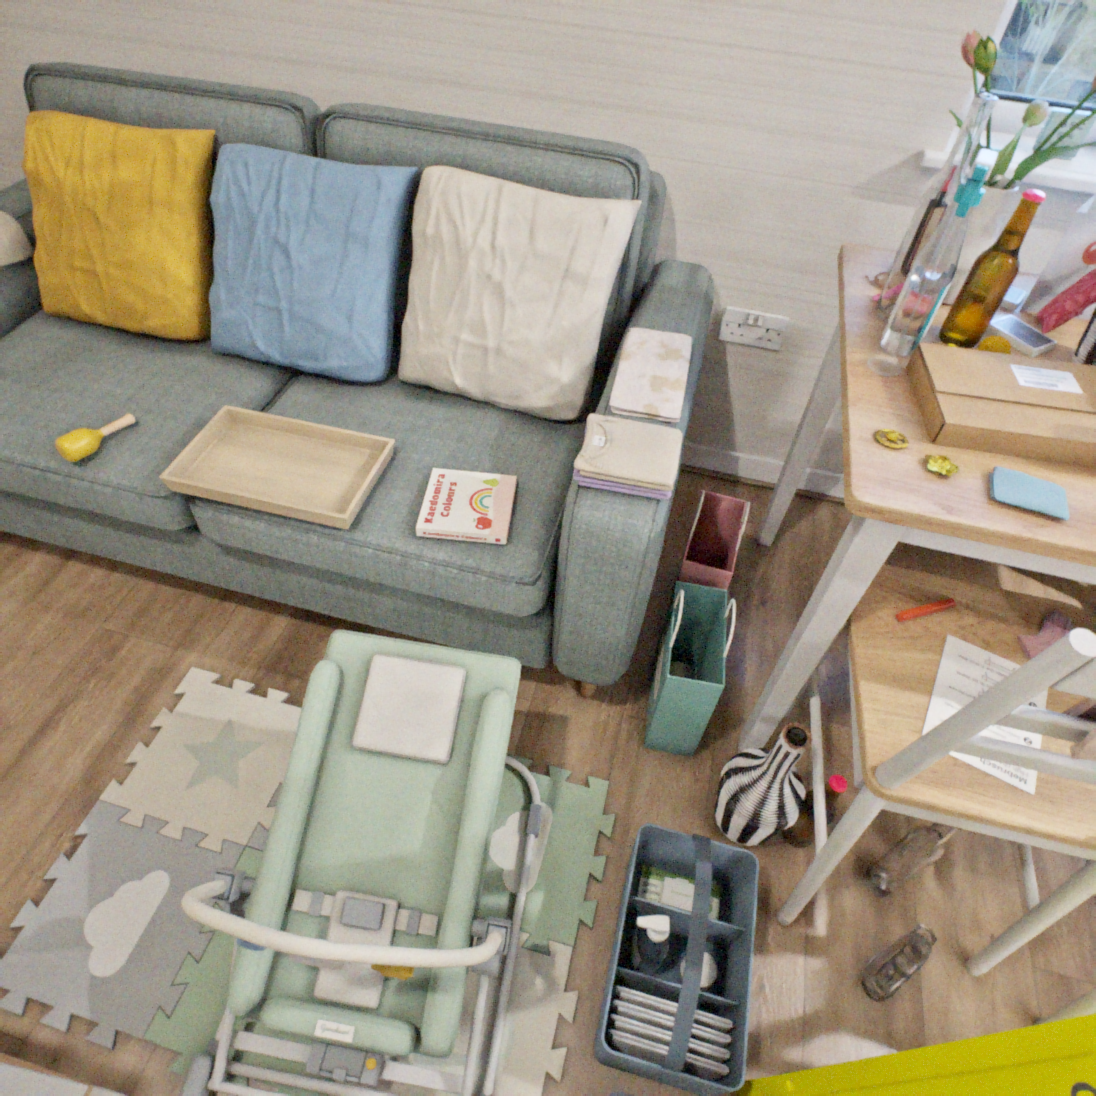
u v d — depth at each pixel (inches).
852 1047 43.90
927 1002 45.74
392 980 38.27
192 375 57.21
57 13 61.80
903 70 49.81
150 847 49.22
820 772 47.23
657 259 64.05
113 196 54.56
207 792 52.01
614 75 54.61
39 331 60.38
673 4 50.50
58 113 54.81
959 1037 44.52
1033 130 55.64
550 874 49.50
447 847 40.38
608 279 50.24
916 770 33.74
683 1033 37.25
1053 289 46.05
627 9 51.40
